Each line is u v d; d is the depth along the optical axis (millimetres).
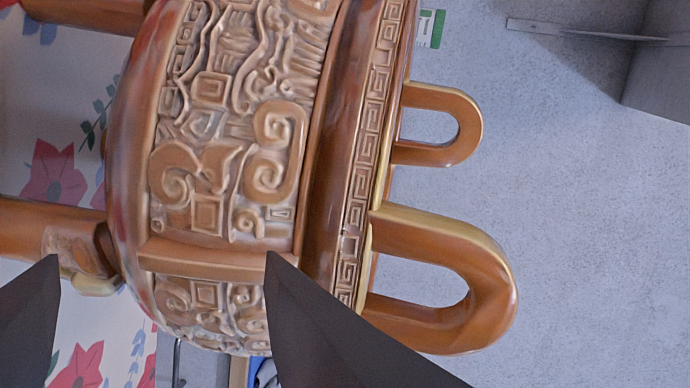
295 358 105
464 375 1273
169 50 153
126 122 154
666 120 1064
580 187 1122
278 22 154
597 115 1081
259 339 176
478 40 1078
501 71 1086
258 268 149
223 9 157
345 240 148
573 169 1115
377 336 93
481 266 142
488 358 1252
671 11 909
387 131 143
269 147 147
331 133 150
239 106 148
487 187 1151
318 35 157
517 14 1055
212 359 856
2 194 204
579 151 1104
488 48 1079
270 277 120
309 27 158
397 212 146
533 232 1161
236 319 168
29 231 191
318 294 106
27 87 216
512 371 1252
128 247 162
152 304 173
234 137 148
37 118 225
